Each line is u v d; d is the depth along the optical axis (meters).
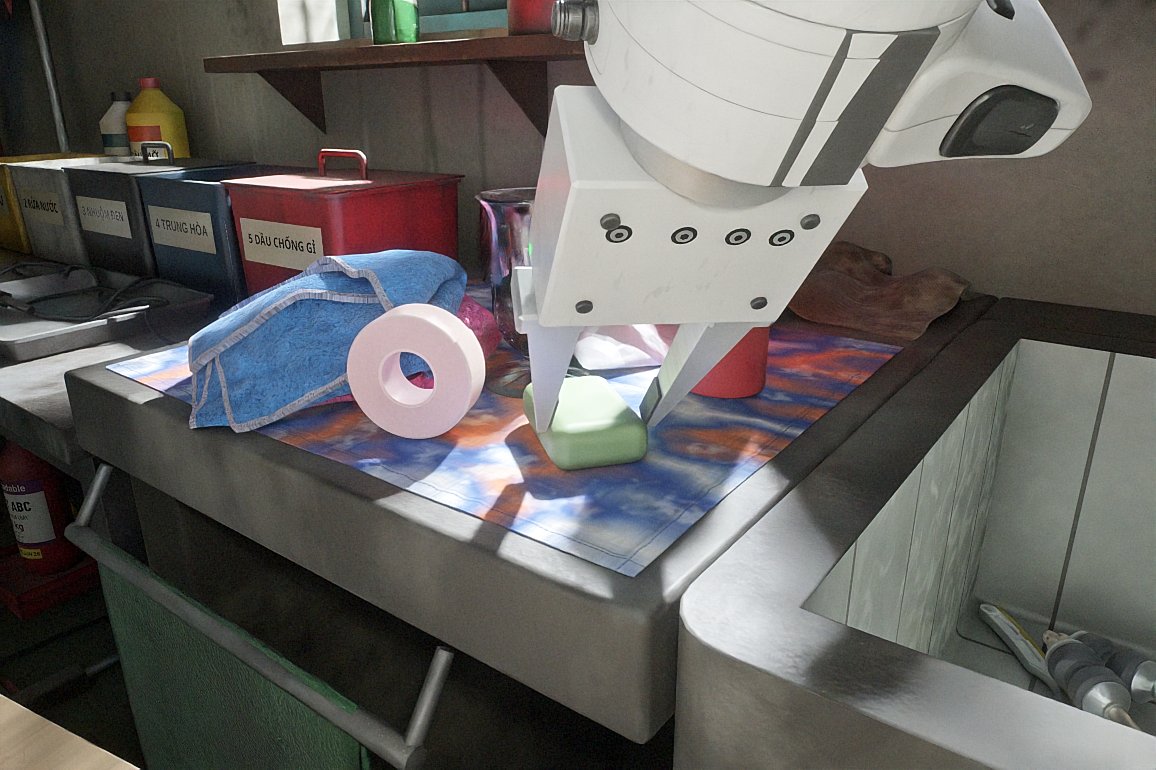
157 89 1.369
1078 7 0.644
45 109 1.803
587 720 1.131
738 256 0.267
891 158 0.205
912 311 0.667
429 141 1.116
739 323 0.321
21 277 1.109
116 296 0.898
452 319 0.430
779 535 0.344
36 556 1.688
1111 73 0.643
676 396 0.384
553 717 1.056
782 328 0.633
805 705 0.258
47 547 1.690
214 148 1.438
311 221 0.790
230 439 0.448
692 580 0.317
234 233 0.899
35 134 1.870
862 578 0.363
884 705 0.248
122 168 1.042
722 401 0.487
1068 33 0.653
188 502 0.495
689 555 0.330
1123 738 0.233
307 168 1.035
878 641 0.277
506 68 0.909
